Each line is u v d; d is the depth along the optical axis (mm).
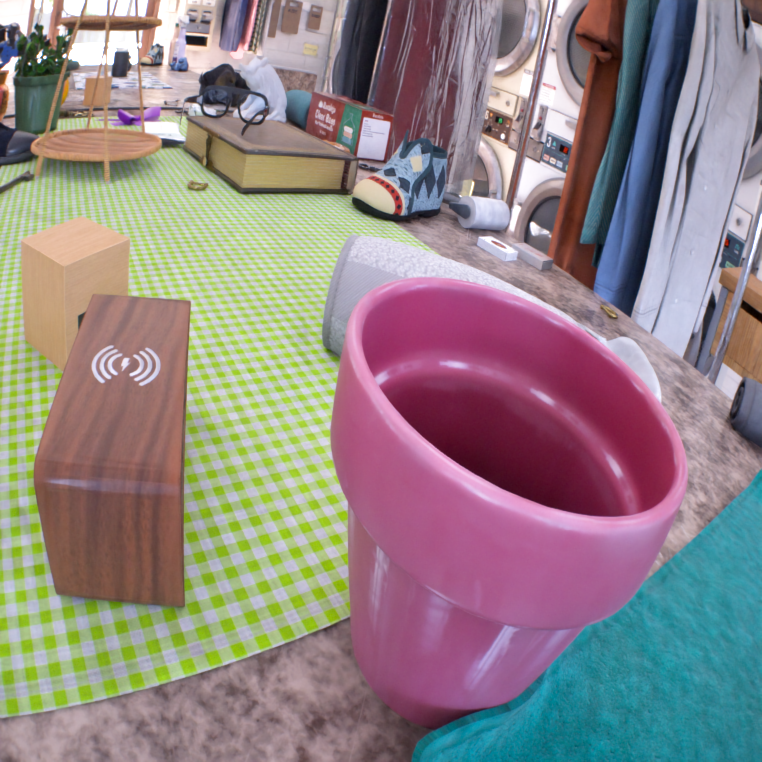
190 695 195
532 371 261
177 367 254
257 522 285
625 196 878
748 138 981
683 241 952
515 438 265
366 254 422
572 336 246
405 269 415
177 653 207
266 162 779
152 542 201
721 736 214
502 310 253
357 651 226
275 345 442
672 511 149
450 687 186
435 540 146
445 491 140
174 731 179
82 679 177
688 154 779
